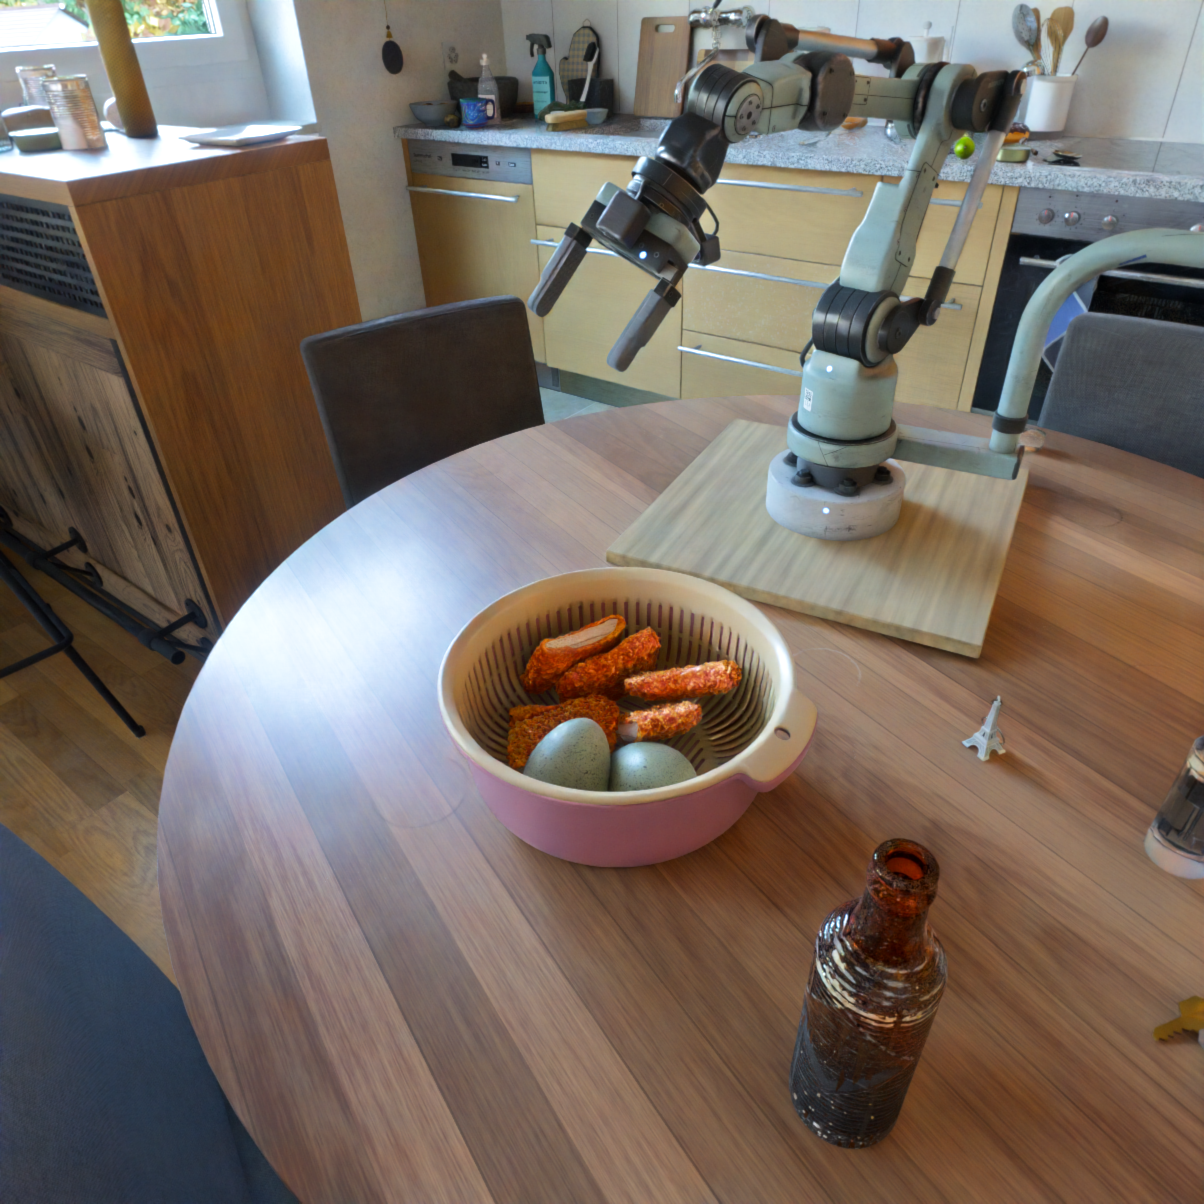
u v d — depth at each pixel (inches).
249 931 21.62
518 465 42.83
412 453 52.72
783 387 102.98
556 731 22.88
